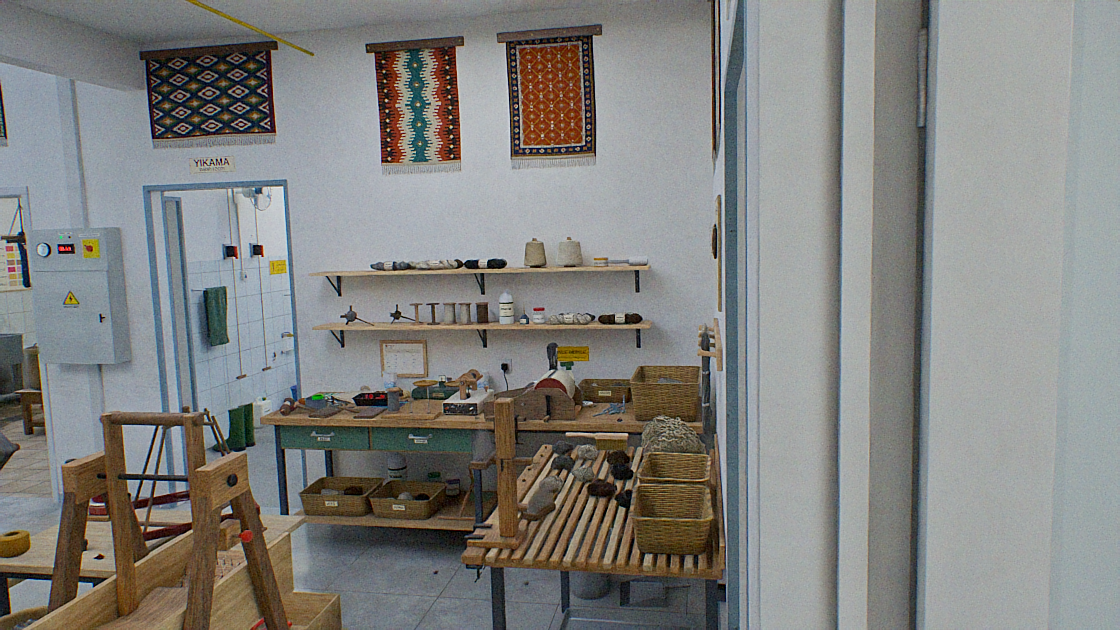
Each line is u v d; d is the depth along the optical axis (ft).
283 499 13.756
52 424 16.782
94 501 10.252
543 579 12.508
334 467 15.612
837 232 2.438
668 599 11.714
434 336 14.887
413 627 11.108
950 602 2.351
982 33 2.159
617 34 13.598
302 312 15.363
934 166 2.229
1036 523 2.264
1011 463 2.263
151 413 6.273
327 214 15.026
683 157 13.618
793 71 2.410
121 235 15.946
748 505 3.233
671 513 8.251
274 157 15.104
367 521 13.554
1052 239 2.171
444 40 14.126
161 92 15.387
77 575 6.241
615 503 8.853
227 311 21.927
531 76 13.929
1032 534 2.270
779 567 2.593
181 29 14.394
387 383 14.588
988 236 2.212
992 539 2.300
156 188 15.665
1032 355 2.217
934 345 2.281
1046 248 2.177
